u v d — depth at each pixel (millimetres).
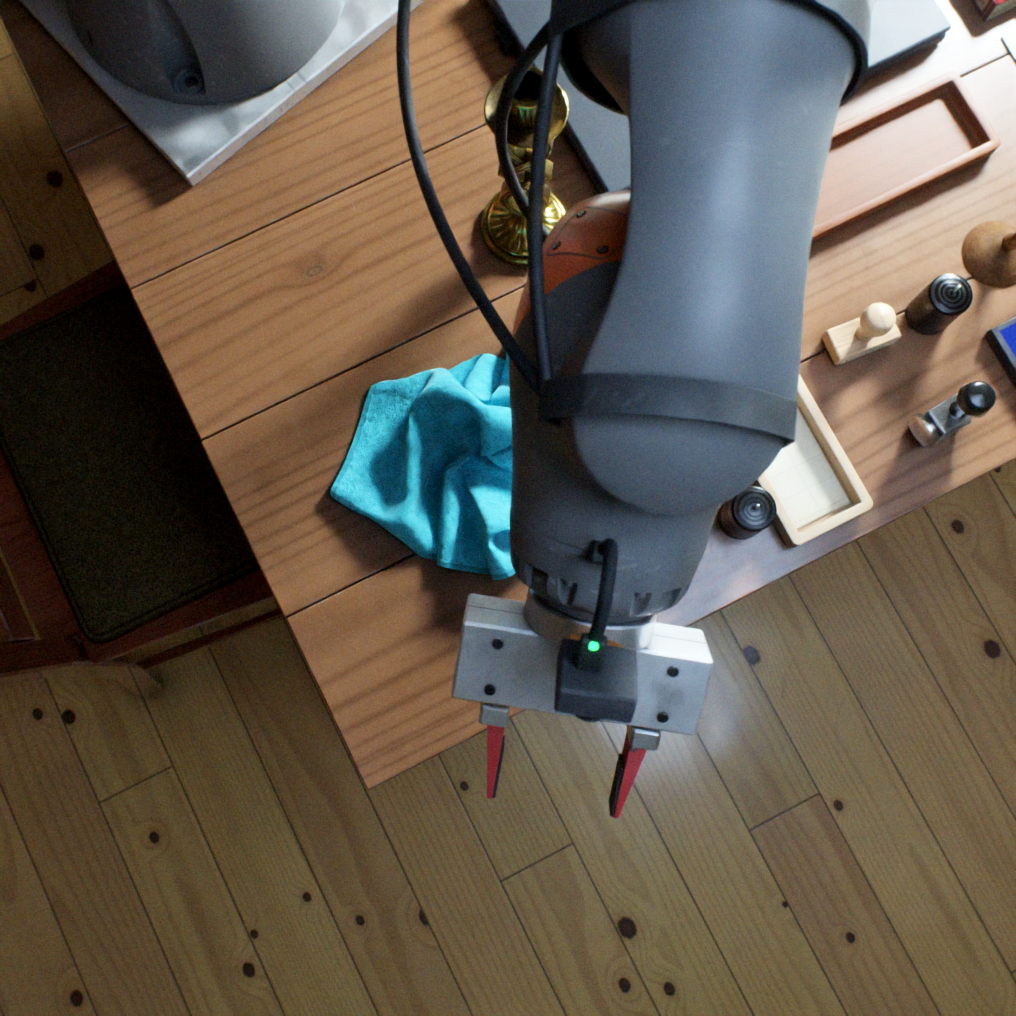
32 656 1018
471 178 877
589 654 470
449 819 1514
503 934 1487
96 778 1523
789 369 435
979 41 898
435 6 903
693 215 407
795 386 441
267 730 1534
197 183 876
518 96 684
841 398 845
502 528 787
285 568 822
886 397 845
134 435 1141
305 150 881
